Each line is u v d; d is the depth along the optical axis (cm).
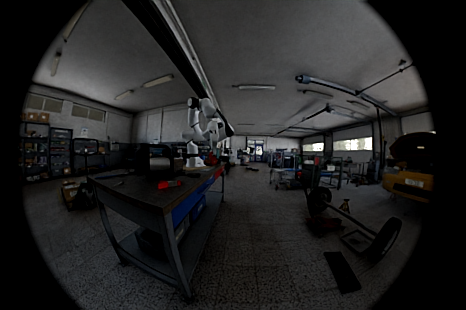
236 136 1120.8
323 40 82.5
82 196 75.8
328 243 64.8
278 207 157.6
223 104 415.2
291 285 38.1
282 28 91.0
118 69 145.9
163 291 33.2
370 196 122.0
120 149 399.4
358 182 211.8
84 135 213.8
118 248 41.2
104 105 279.3
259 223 119.0
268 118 552.1
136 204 25.8
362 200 120.1
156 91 287.4
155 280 39.3
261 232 102.0
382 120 187.4
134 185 36.2
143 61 152.3
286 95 301.2
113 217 89.1
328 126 522.1
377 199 99.2
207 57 174.5
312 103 313.7
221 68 210.5
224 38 127.5
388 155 168.5
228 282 47.4
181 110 402.4
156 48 129.0
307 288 31.5
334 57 104.6
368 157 288.0
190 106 74.3
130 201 26.3
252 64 190.9
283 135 988.5
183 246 61.6
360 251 36.0
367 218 70.4
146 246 48.0
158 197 29.2
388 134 164.8
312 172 239.7
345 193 173.2
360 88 140.2
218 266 61.1
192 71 181.2
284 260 61.6
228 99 370.8
